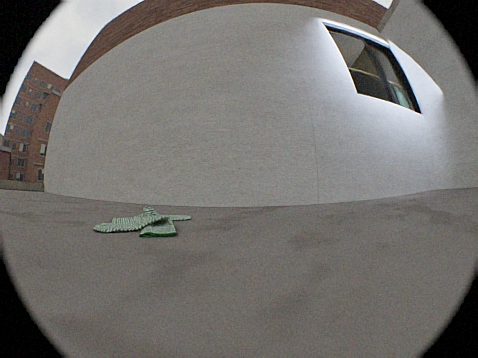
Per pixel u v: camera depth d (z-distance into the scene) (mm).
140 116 1098
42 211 249
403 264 101
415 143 835
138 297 97
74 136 1244
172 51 1134
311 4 1049
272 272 169
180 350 51
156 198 1026
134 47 1239
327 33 994
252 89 1013
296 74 990
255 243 285
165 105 1076
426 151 807
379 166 881
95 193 1110
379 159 883
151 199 1030
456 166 422
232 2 1152
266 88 1003
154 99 1096
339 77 955
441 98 446
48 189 1328
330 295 104
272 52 1024
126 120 1116
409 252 118
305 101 969
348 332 53
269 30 1050
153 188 1034
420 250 105
